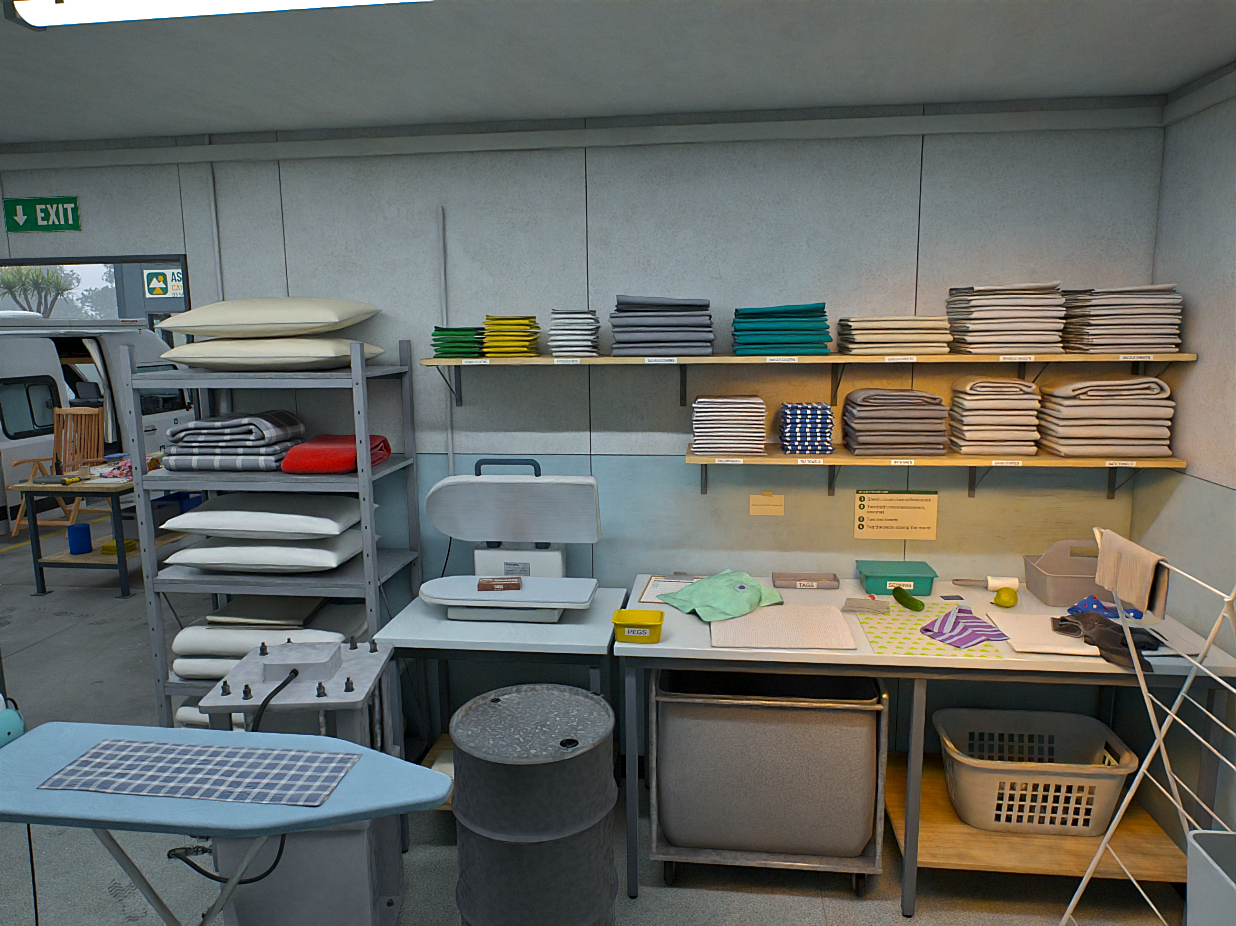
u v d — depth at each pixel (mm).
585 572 3323
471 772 2224
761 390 3125
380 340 3271
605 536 3289
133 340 9799
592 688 2766
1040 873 2528
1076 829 2673
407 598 3433
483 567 3169
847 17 2070
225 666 3058
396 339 3263
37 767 1869
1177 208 2746
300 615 3103
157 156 3230
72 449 8025
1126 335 2633
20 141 3289
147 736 2008
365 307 3094
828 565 3201
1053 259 2930
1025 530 3091
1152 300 2602
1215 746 2402
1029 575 2988
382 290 3238
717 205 3038
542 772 2170
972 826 2740
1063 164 2877
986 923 2575
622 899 2707
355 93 2689
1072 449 2725
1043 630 2608
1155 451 2700
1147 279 2904
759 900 2694
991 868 2544
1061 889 2724
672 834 2723
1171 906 2636
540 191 3106
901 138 2927
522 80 2571
